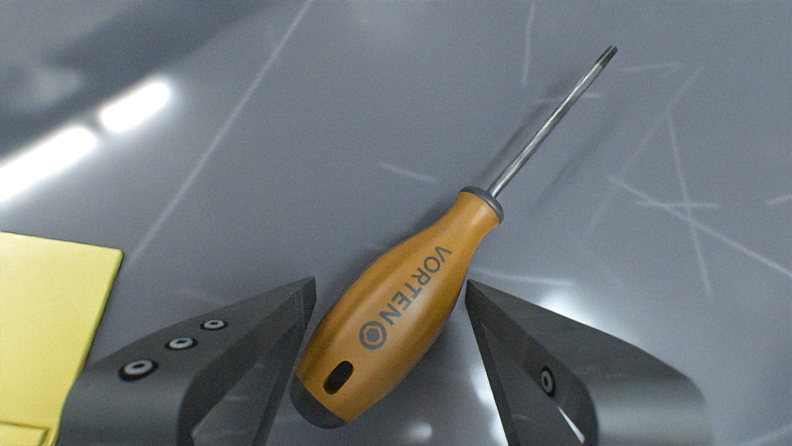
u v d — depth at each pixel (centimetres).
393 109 18.3
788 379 16.1
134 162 16.5
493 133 18.4
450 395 14.8
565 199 17.7
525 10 20.8
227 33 18.8
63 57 17.7
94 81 17.4
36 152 16.3
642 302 16.6
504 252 16.7
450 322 15.6
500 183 15.3
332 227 16.4
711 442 6.7
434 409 14.6
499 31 20.3
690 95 20.1
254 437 9.8
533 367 9.0
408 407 14.6
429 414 14.6
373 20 19.8
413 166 17.5
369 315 12.3
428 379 14.9
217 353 7.9
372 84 18.6
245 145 17.1
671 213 17.9
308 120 17.8
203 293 15.2
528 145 15.8
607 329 16.1
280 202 16.5
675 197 18.2
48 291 14.4
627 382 7.0
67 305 14.3
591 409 6.8
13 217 15.4
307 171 17.0
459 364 15.2
